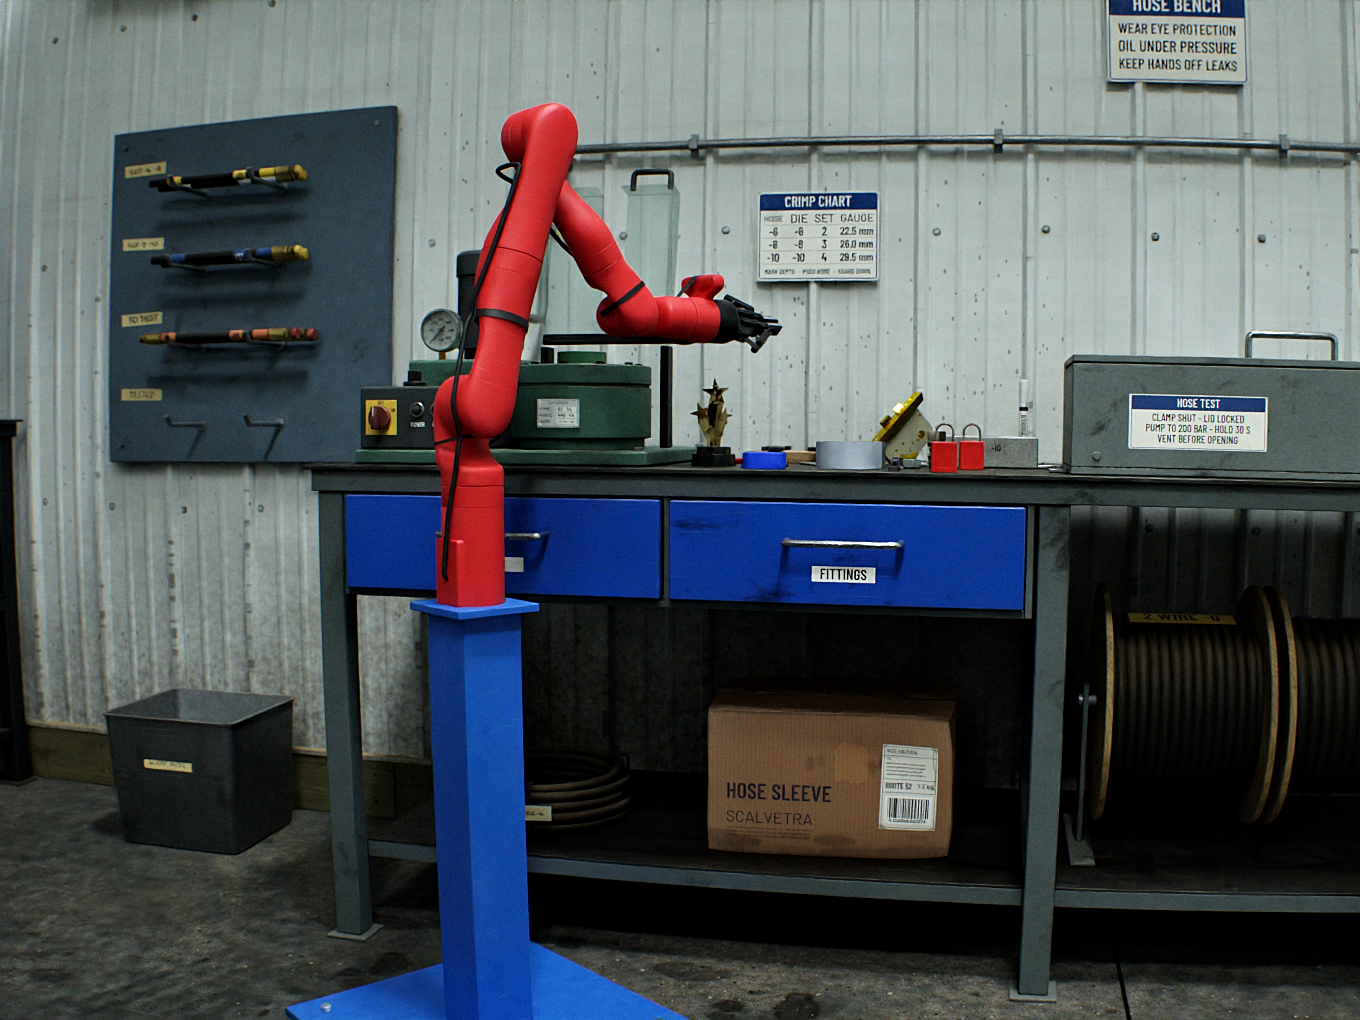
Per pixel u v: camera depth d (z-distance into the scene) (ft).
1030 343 8.748
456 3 9.254
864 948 7.507
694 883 7.198
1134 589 8.768
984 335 8.854
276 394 9.595
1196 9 8.362
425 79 9.295
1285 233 8.454
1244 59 8.340
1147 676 7.097
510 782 6.176
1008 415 8.873
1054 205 8.705
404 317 9.517
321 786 9.866
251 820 8.914
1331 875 6.918
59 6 9.829
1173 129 8.523
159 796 8.734
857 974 7.129
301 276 9.486
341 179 9.374
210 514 9.920
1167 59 8.426
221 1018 6.201
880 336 8.956
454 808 6.100
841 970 7.185
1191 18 8.374
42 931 7.079
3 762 10.404
